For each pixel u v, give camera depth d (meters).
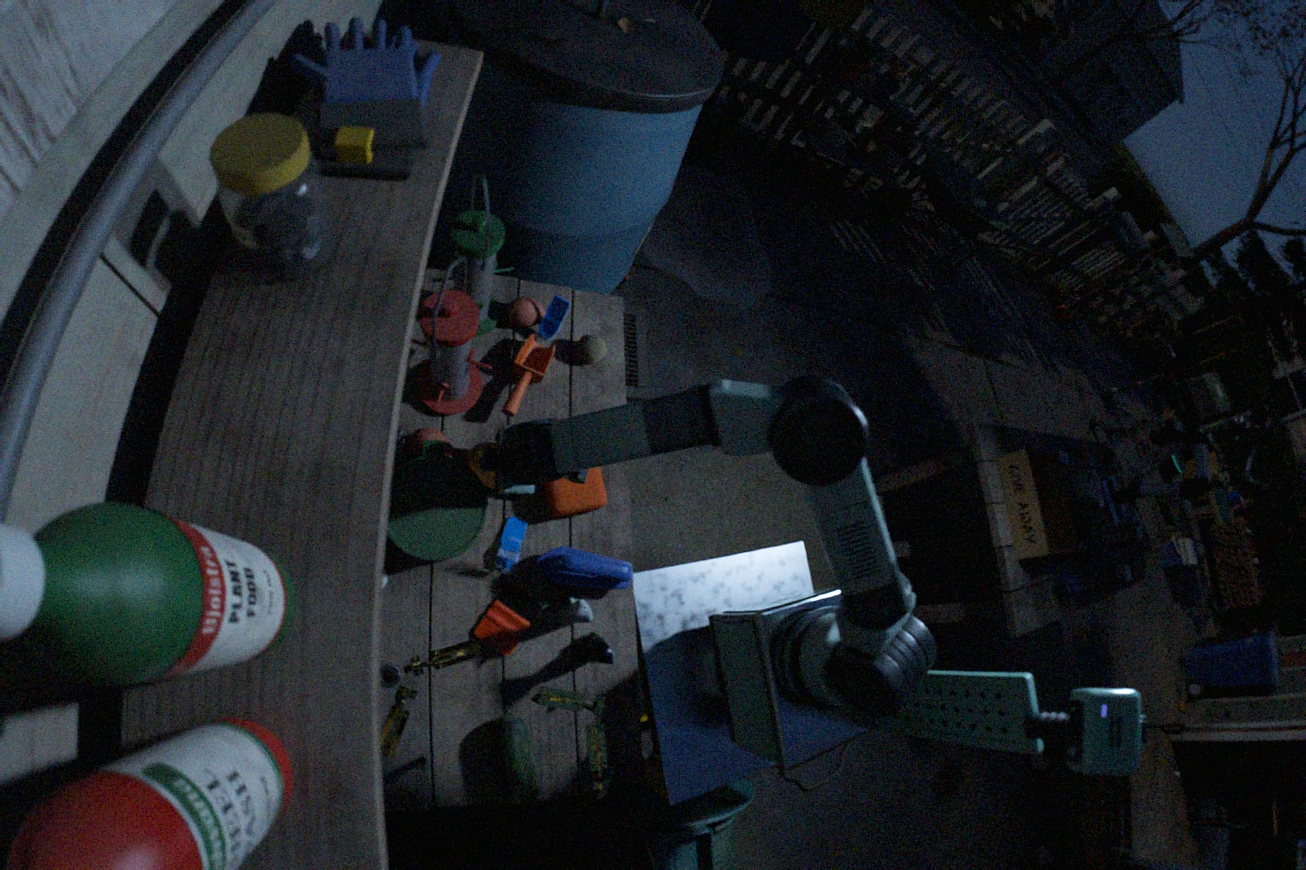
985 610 1.468
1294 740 1.974
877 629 0.531
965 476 2.652
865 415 2.448
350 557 0.285
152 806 0.105
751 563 1.001
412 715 0.626
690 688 0.857
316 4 0.405
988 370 3.208
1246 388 4.578
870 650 0.546
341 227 0.358
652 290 2.177
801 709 0.675
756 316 2.381
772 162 2.870
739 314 2.339
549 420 0.555
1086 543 1.550
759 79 2.663
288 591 0.247
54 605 0.086
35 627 0.082
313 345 0.319
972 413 2.912
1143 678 2.966
